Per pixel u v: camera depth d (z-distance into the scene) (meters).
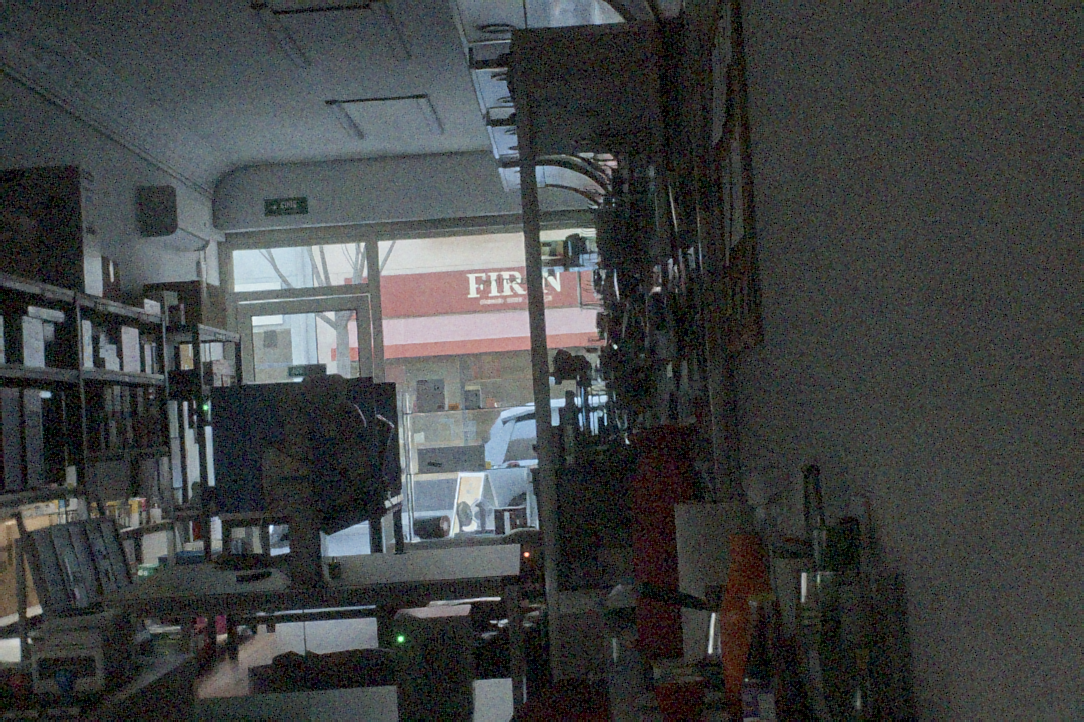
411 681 5.337
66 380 6.487
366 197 11.421
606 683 3.076
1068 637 1.205
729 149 3.246
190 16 7.366
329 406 4.950
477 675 6.542
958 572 1.544
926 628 1.706
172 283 9.208
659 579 2.447
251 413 8.805
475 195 11.408
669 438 2.459
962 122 1.420
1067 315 1.158
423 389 11.205
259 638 9.657
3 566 5.908
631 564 4.362
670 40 4.249
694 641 2.331
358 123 10.142
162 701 2.988
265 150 10.878
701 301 4.025
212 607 4.811
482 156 11.417
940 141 1.506
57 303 6.949
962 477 1.504
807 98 2.276
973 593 1.490
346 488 8.777
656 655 2.450
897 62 1.671
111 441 7.124
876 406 1.907
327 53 8.241
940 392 1.572
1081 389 1.137
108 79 8.408
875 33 1.774
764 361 2.973
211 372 9.296
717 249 3.553
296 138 10.515
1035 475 1.264
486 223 11.439
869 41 1.810
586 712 3.782
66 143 8.115
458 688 5.337
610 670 2.358
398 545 9.914
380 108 9.718
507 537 8.122
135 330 7.696
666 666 1.976
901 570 1.820
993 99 1.316
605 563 4.369
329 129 10.279
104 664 2.787
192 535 10.094
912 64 1.602
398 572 5.185
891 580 1.883
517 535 8.099
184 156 10.404
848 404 2.099
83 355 6.866
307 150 10.978
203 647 8.643
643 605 2.462
